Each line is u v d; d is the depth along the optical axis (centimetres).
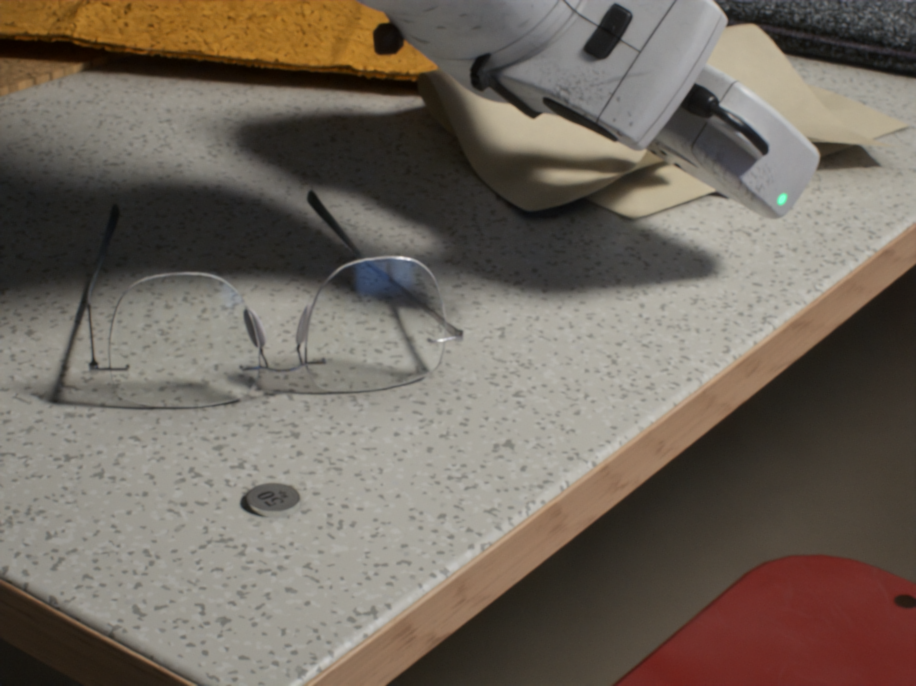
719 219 90.1
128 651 59.9
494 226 88.1
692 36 74.4
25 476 67.9
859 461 217.3
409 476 69.3
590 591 192.9
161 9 106.2
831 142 99.0
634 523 204.1
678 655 107.2
